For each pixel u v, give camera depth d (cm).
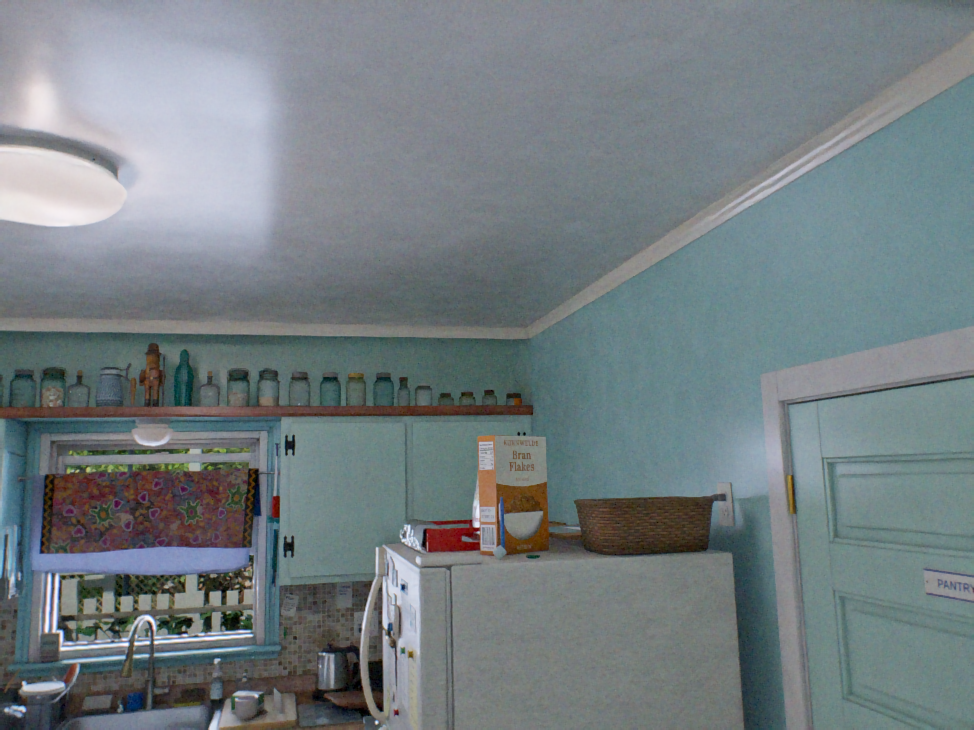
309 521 360.9
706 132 173.0
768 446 195.1
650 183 202.5
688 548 201.0
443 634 180.5
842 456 171.8
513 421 389.9
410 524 236.7
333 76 145.2
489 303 337.9
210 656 370.2
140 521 363.3
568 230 239.6
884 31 135.1
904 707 156.5
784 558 188.5
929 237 148.8
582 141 175.9
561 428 349.4
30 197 171.7
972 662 139.9
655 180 200.5
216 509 372.7
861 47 140.0
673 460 246.8
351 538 364.0
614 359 292.6
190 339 390.9
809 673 182.2
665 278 253.2
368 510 367.4
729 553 198.9
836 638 173.4
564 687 184.9
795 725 184.2
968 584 139.8
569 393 339.7
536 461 215.8
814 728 180.5
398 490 371.7
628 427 279.9
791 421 189.2
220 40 132.7
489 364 423.3
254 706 326.9
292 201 209.3
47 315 341.4
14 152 165.0
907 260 154.0
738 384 211.3
